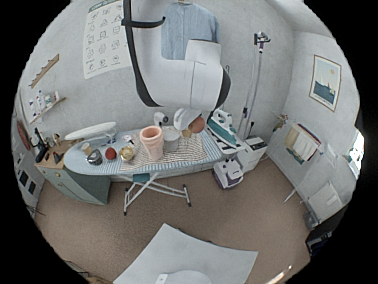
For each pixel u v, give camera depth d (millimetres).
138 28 58
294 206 643
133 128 781
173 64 136
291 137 823
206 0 267
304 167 779
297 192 803
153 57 111
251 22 392
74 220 379
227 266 103
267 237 473
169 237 209
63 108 418
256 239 508
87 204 682
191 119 357
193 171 1344
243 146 556
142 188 626
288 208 669
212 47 139
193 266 119
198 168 1345
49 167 242
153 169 391
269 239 439
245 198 990
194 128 405
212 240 616
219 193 1092
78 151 403
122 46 401
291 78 835
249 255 118
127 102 647
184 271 100
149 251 154
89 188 573
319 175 461
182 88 144
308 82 556
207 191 1124
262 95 910
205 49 138
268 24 367
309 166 685
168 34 380
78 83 400
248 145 1057
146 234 637
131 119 732
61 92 338
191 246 185
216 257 142
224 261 123
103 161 385
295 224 407
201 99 154
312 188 529
